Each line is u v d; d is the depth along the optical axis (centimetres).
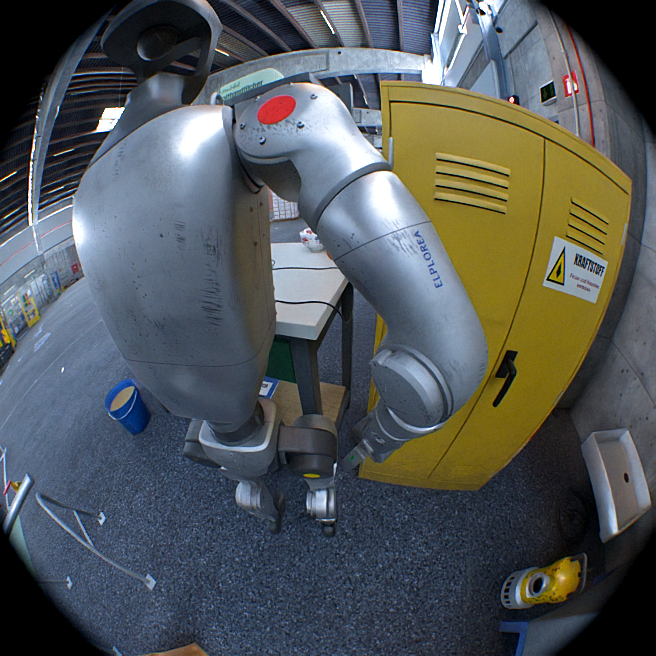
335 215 10.7
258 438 29.2
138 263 11.4
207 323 14.8
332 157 9.7
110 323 14.5
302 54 485.6
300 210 12.6
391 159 28.9
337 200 10.3
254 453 27.9
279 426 35.2
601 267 20.6
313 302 40.2
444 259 10.2
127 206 9.1
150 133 7.3
